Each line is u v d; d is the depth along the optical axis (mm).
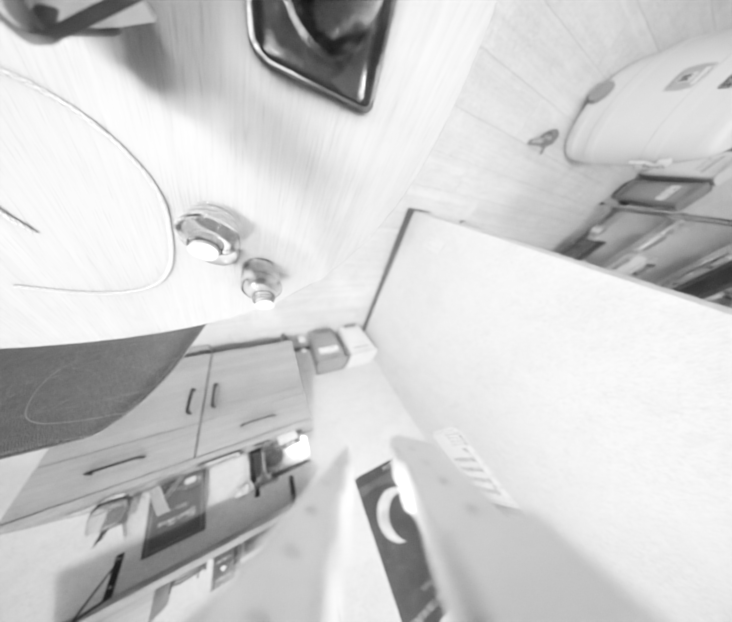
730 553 360
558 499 602
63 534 714
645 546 455
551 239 1727
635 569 478
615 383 448
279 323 1304
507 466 737
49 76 104
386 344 1432
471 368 798
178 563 691
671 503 410
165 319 251
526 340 596
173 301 235
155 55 109
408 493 61
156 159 140
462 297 771
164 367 248
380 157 190
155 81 116
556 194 1259
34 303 185
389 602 720
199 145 142
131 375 236
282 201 190
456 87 168
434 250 845
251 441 804
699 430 364
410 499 61
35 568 651
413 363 1166
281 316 1254
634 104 720
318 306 1308
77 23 68
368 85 144
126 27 101
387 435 1201
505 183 1037
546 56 662
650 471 427
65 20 67
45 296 183
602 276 435
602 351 457
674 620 437
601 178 1292
